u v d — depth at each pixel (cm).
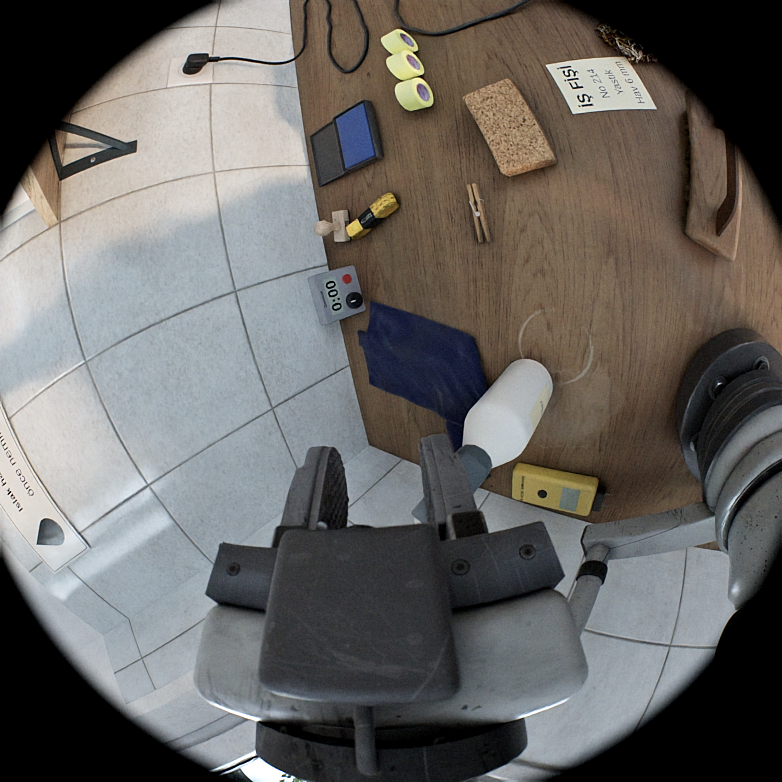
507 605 5.0
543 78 14.5
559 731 9.5
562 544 34.9
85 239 18.0
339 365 56.7
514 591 5.3
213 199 31.2
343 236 42.1
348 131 31.6
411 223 35.7
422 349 43.6
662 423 24.0
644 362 23.7
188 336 34.1
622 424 28.1
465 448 24.2
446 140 26.4
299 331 48.5
